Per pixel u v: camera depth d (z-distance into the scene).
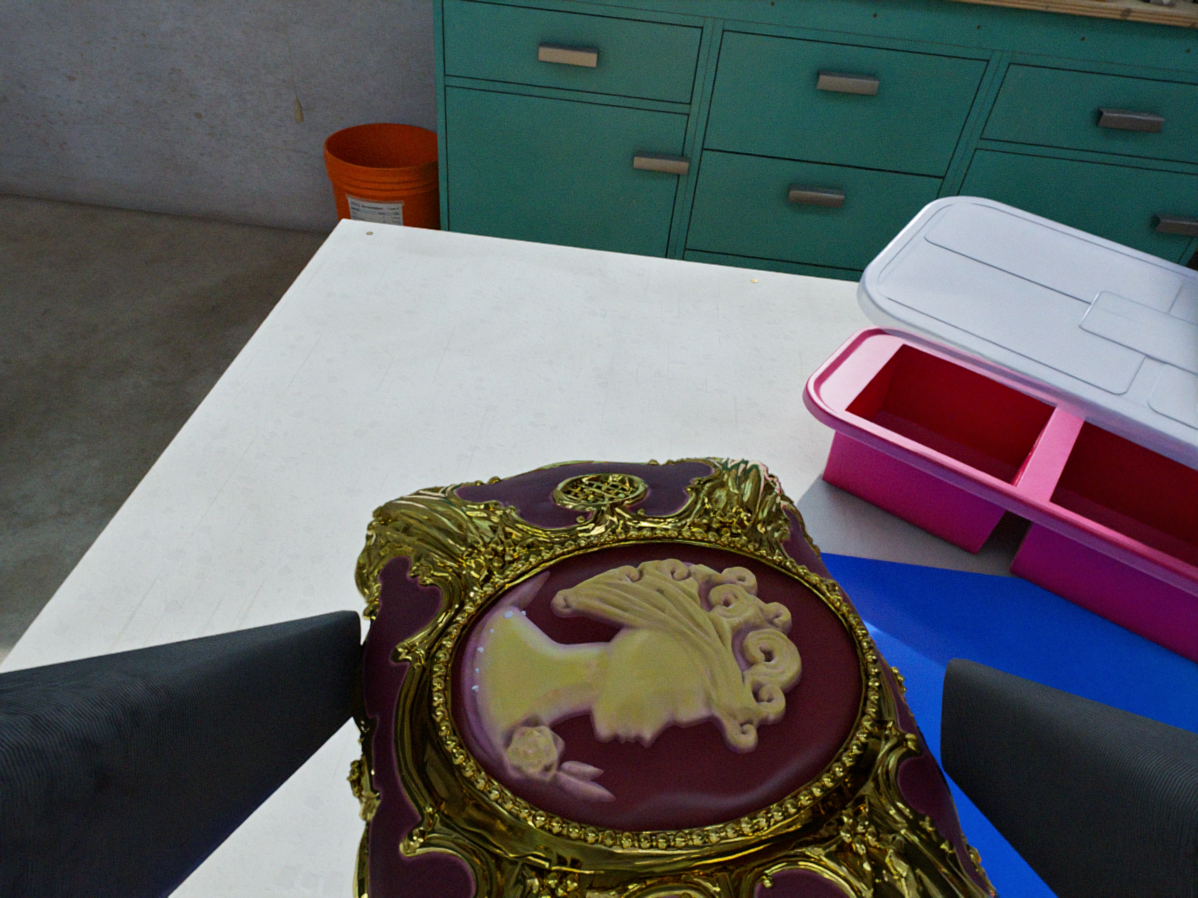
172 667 0.075
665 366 0.641
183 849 0.073
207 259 2.257
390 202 1.987
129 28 2.108
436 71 1.609
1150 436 0.519
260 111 2.211
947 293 0.448
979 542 0.499
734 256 1.795
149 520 0.477
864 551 0.505
